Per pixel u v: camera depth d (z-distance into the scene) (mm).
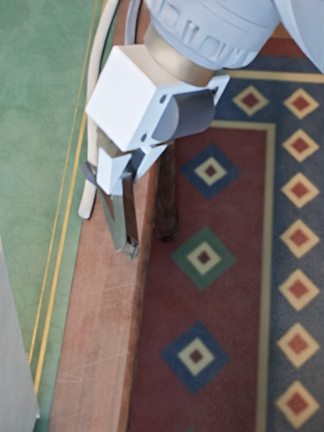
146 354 1654
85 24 974
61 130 895
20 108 913
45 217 839
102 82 669
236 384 1616
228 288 1722
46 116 906
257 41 663
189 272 1744
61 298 792
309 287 1717
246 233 1788
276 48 2058
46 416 734
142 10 984
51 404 739
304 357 1639
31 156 879
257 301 1705
